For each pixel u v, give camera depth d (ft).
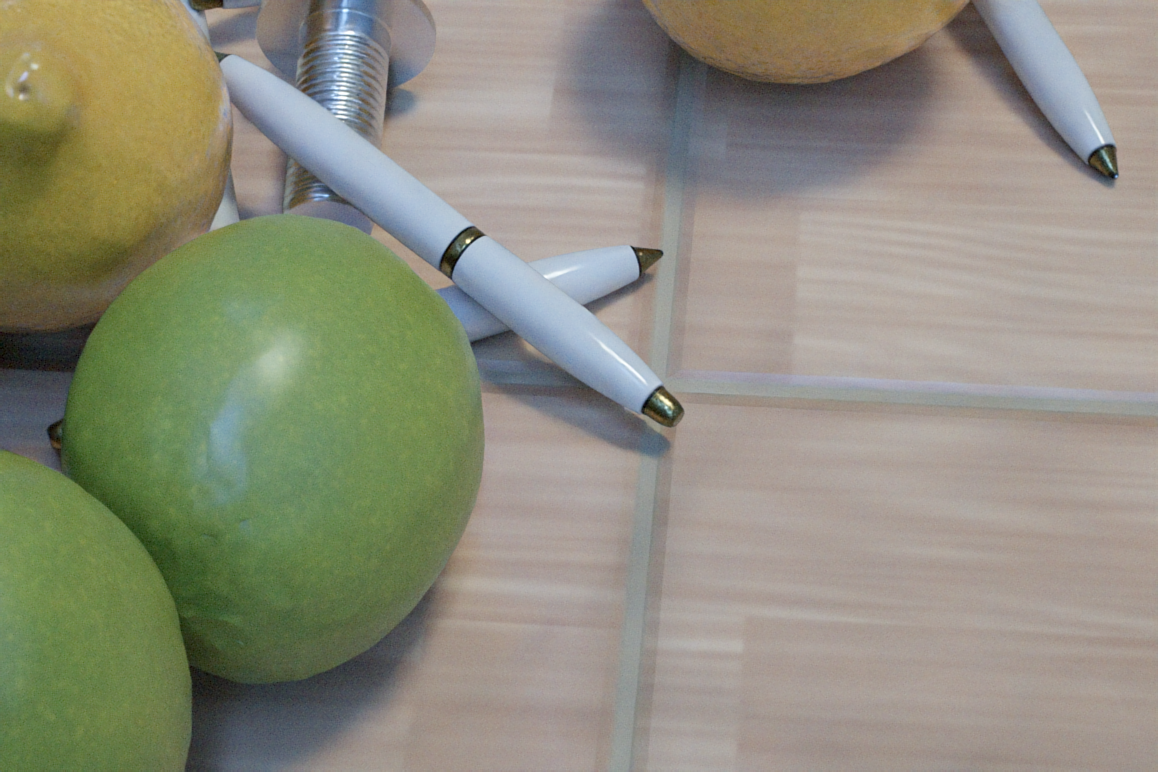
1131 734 1.226
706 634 1.271
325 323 1.156
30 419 1.378
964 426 1.360
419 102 1.546
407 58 1.523
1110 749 1.220
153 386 1.138
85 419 1.159
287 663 1.173
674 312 1.422
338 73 1.465
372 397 1.154
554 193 1.489
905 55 1.565
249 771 1.222
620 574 1.298
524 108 1.540
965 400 1.373
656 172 1.499
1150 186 1.482
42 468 1.064
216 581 1.135
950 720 1.233
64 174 1.255
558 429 1.365
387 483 1.155
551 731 1.234
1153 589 1.284
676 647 1.266
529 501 1.332
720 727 1.233
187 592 1.142
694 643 1.268
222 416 1.126
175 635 1.077
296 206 1.424
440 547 1.199
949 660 1.257
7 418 1.379
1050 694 1.242
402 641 1.272
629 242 1.460
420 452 1.170
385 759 1.225
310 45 1.484
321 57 1.473
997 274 1.437
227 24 1.599
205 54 1.333
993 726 1.230
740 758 1.221
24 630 0.991
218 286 1.162
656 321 1.418
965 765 1.216
